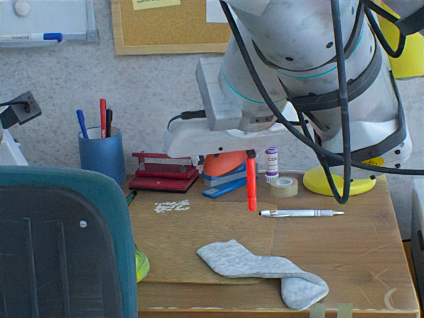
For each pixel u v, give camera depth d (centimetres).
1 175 97.0
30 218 96.0
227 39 145.6
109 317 97.7
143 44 147.5
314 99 81.5
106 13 147.7
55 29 148.6
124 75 151.1
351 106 83.8
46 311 98.5
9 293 98.5
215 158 118.2
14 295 98.4
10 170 97.1
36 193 95.2
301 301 105.2
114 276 96.6
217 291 110.3
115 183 96.7
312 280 109.1
